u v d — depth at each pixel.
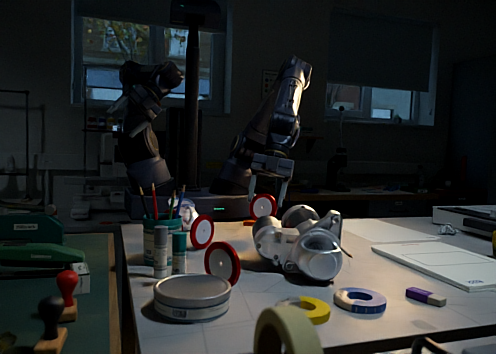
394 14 3.525
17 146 2.685
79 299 0.697
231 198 1.447
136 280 0.743
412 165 3.635
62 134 2.764
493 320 0.627
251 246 1.020
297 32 3.237
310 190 2.735
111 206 2.644
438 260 0.900
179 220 0.840
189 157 1.559
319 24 3.291
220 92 3.286
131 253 0.917
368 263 0.910
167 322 0.577
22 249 0.778
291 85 1.256
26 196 2.622
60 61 2.724
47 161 2.705
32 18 2.652
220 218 1.433
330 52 3.402
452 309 0.664
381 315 0.630
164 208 1.372
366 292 0.691
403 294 0.724
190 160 1.561
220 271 0.716
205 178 3.102
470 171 3.538
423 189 2.966
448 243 1.135
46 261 0.793
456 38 3.729
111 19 2.846
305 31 3.258
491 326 0.614
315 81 3.322
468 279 0.774
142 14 2.912
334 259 0.742
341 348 0.533
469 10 3.748
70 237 1.121
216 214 1.425
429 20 3.653
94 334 0.576
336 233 0.815
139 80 1.495
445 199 3.123
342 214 3.506
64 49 2.725
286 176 1.108
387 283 0.780
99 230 2.222
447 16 3.677
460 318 0.630
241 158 1.531
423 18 3.604
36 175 2.735
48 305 0.511
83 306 0.669
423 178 3.382
